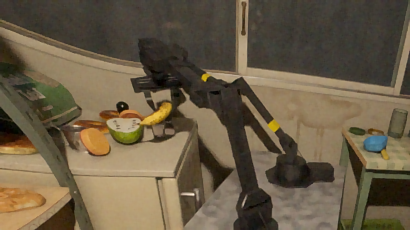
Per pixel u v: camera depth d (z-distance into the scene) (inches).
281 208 45.69
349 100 62.93
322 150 67.43
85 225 37.23
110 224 40.08
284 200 47.68
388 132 67.57
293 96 59.69
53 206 32.33
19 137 36.21
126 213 39.88
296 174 51.81
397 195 79.93
